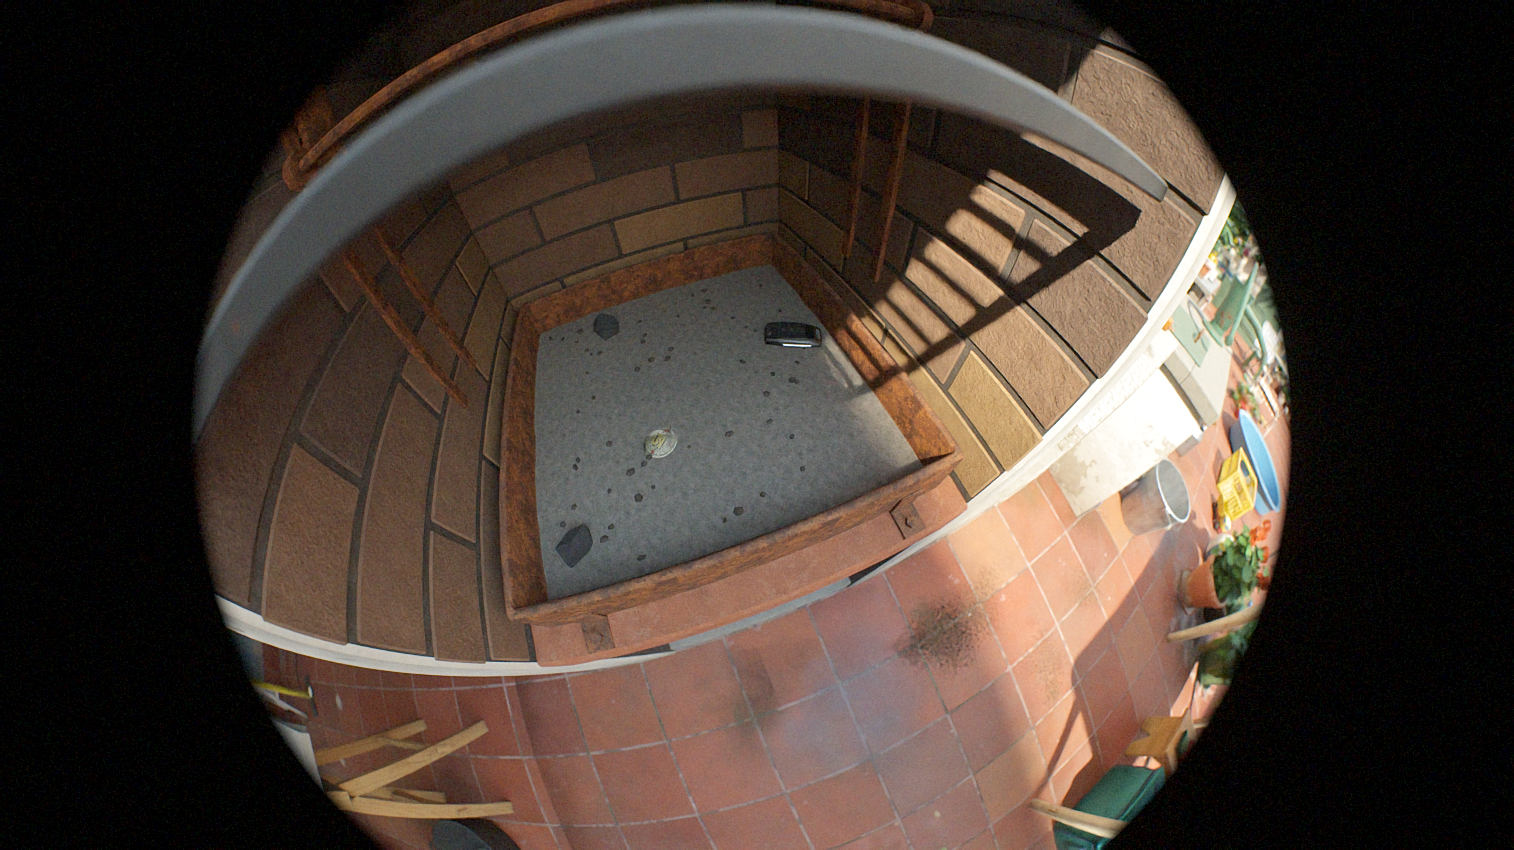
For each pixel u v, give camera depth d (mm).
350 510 136
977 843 396
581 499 375
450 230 327
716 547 340
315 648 76
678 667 833
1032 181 153
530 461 397
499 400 415
